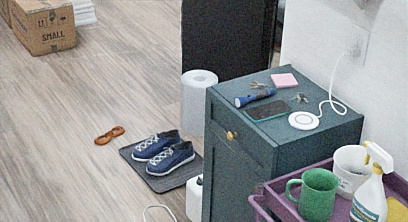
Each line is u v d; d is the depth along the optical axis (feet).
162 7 16.026
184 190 10.113
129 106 12.141
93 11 15.106
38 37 13.499
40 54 13.717
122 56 13.811
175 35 14.721
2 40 14.322
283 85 7.274
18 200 9.829
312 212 5.912
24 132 11.350
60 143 11.096
